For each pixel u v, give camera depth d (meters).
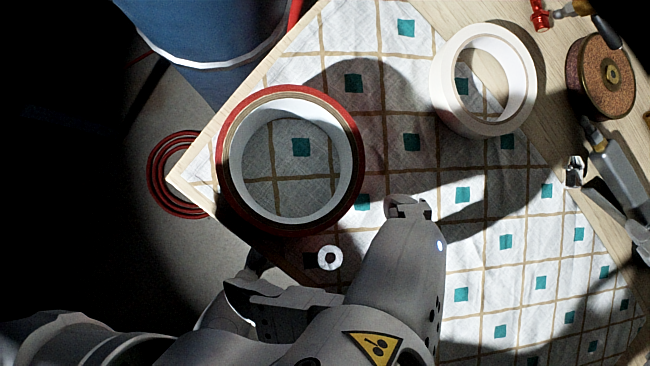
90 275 1.089
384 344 0.100
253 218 0.225
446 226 0.312
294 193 0.281
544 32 0.286
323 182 0.283
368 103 0.275
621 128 0.325
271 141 0.268
